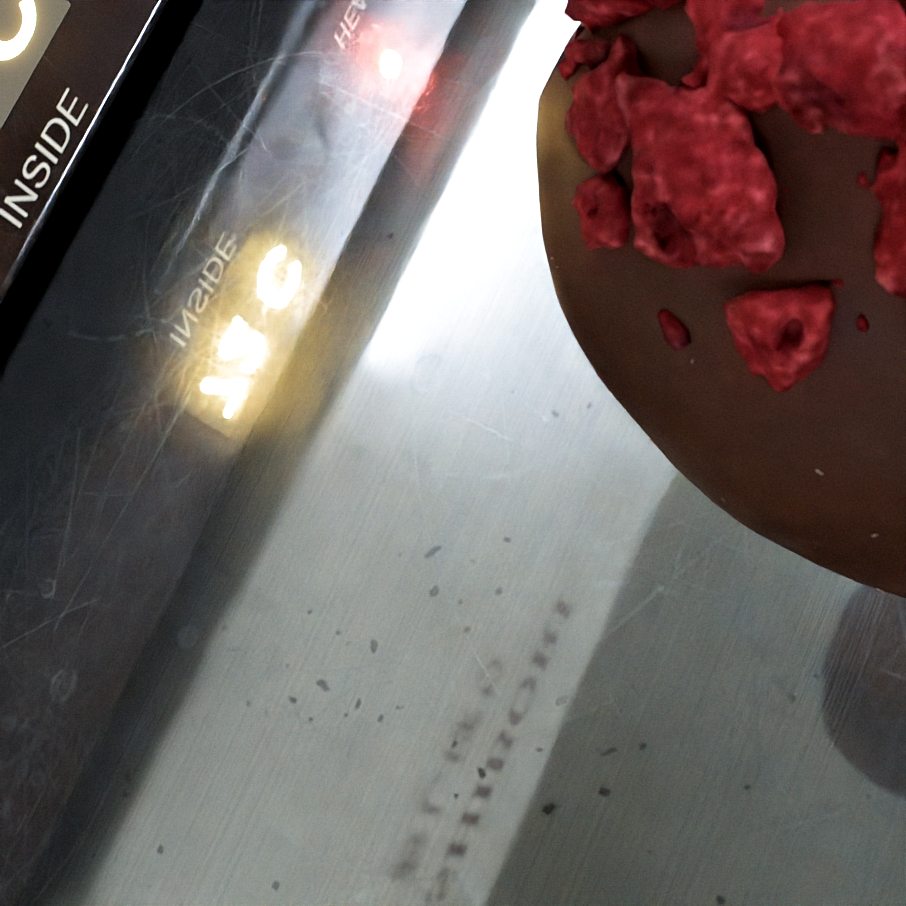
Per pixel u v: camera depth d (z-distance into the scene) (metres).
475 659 0.165
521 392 0.176
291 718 0.172
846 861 0.140
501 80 0.197
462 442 0.177
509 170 0.190
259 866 0.166
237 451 0.191
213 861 0.169
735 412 0.053
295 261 0.200
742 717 0.150
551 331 0.178
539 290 0.181
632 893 0.147
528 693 0.160
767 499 0.056
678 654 0.155
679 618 0.157
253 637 0.178
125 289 0.211
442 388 0.181
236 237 0.206
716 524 0.159
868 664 0.146
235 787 0.171
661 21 0.050
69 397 0.208
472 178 0.192
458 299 0.185
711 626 0.155
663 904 0.146
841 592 0.150
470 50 0.201
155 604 0.187
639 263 0.054
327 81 0.211
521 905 0.151
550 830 0.153
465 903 0.154
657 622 0.157
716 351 0.052
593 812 0.152
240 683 0.177
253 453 0.190
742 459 0.055
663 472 0.164
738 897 0.143
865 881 0.139
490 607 0.167
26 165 0.191
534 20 0.199
